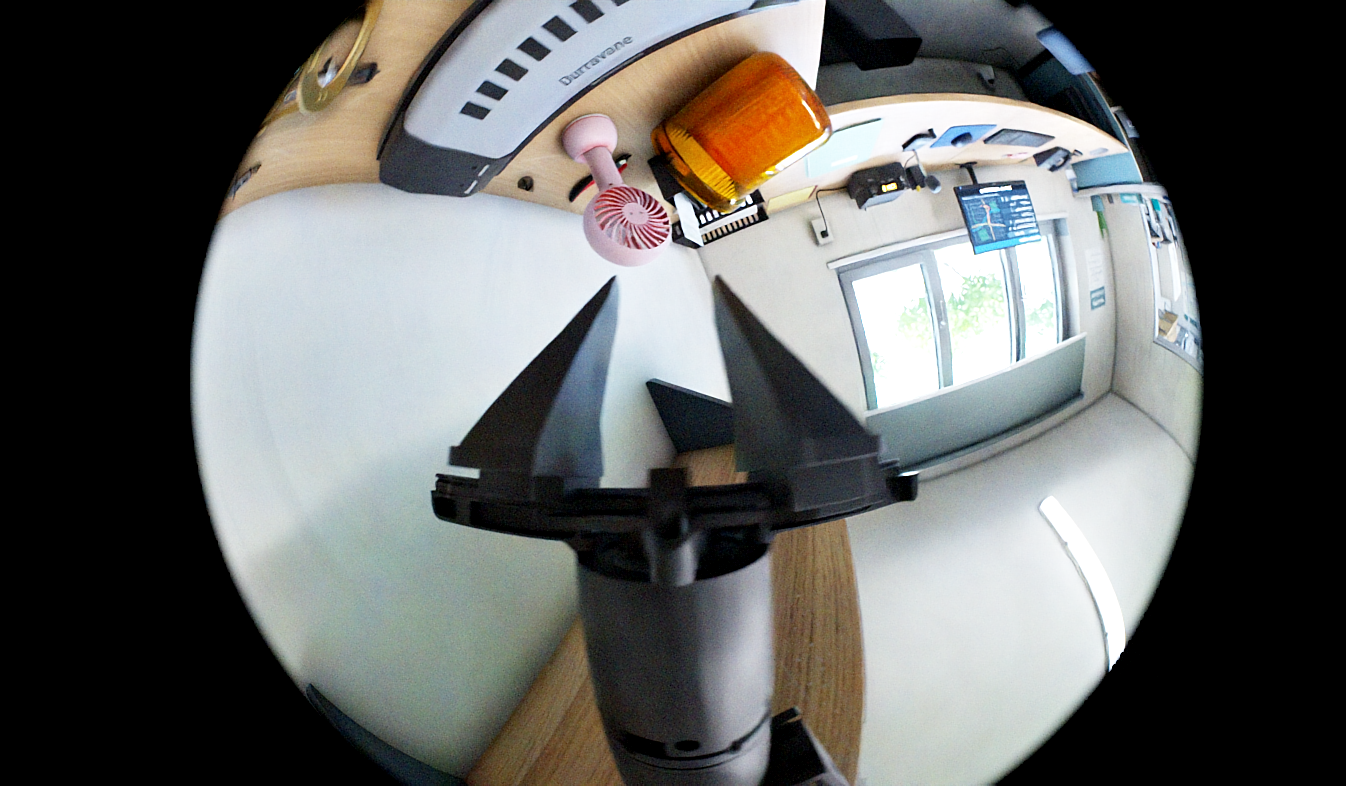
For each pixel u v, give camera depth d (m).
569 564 0.246
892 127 0.403
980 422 1.015
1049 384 0.764
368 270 0.116
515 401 0.056
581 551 0.063
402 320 0.151
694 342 0.833
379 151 0.068
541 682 0.132
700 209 0.463
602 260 0.480
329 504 0.062
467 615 0.124
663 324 0.662
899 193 0.707
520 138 0.147
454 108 0.075
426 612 0.095
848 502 0.057
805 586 0.190
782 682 0.113
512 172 0.236
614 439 0.391
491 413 0.053
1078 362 0.615
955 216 0.785
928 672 0.376
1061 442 0.702
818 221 0.992
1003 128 0.249
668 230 0.281
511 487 0.060
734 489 0.074
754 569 0.052
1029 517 0.597
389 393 0.133
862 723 0.058
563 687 0.130
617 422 0.409
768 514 0.060
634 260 0.252
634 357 0.504
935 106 0.272
